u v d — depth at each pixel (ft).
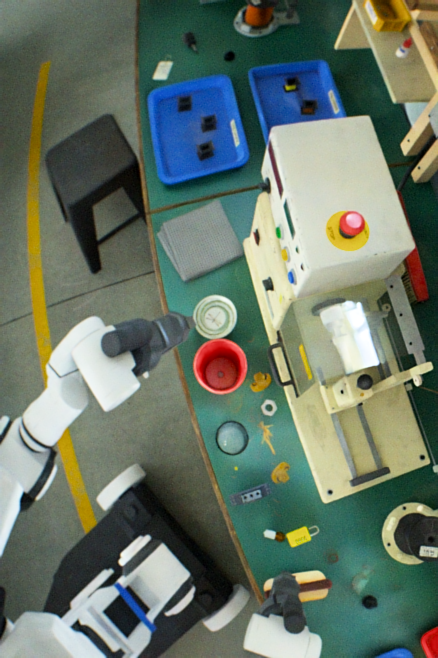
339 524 3.587
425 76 3.661
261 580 3.292
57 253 4.958
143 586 3.186
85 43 5.195
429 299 4.151
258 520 3.360
